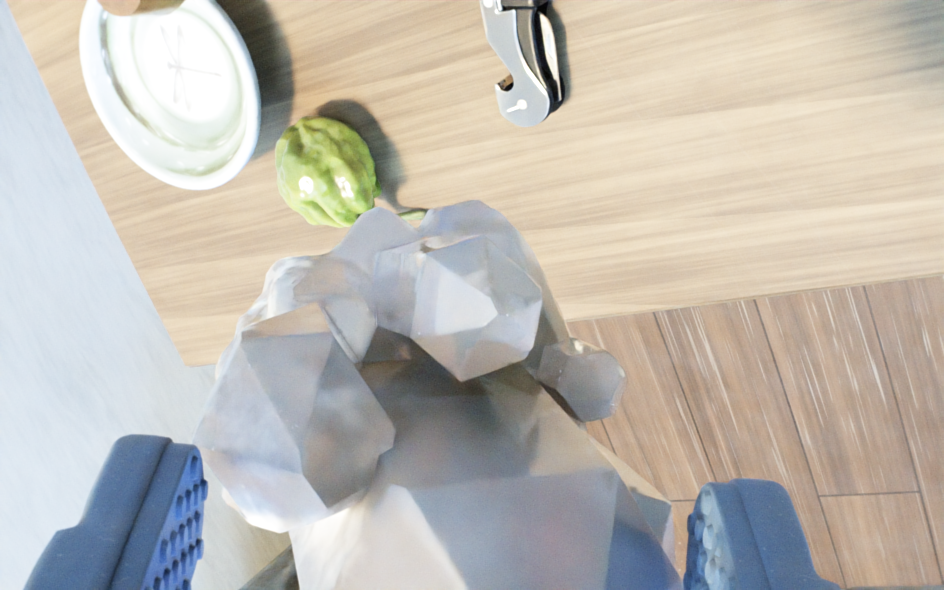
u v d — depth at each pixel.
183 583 0.138
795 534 0.136
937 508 1.427
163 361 1.769
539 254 0.438
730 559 0.132
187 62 0.463
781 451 1.503
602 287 0.431
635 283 0.423
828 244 0.377
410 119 0.435
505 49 0.384
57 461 1.596
